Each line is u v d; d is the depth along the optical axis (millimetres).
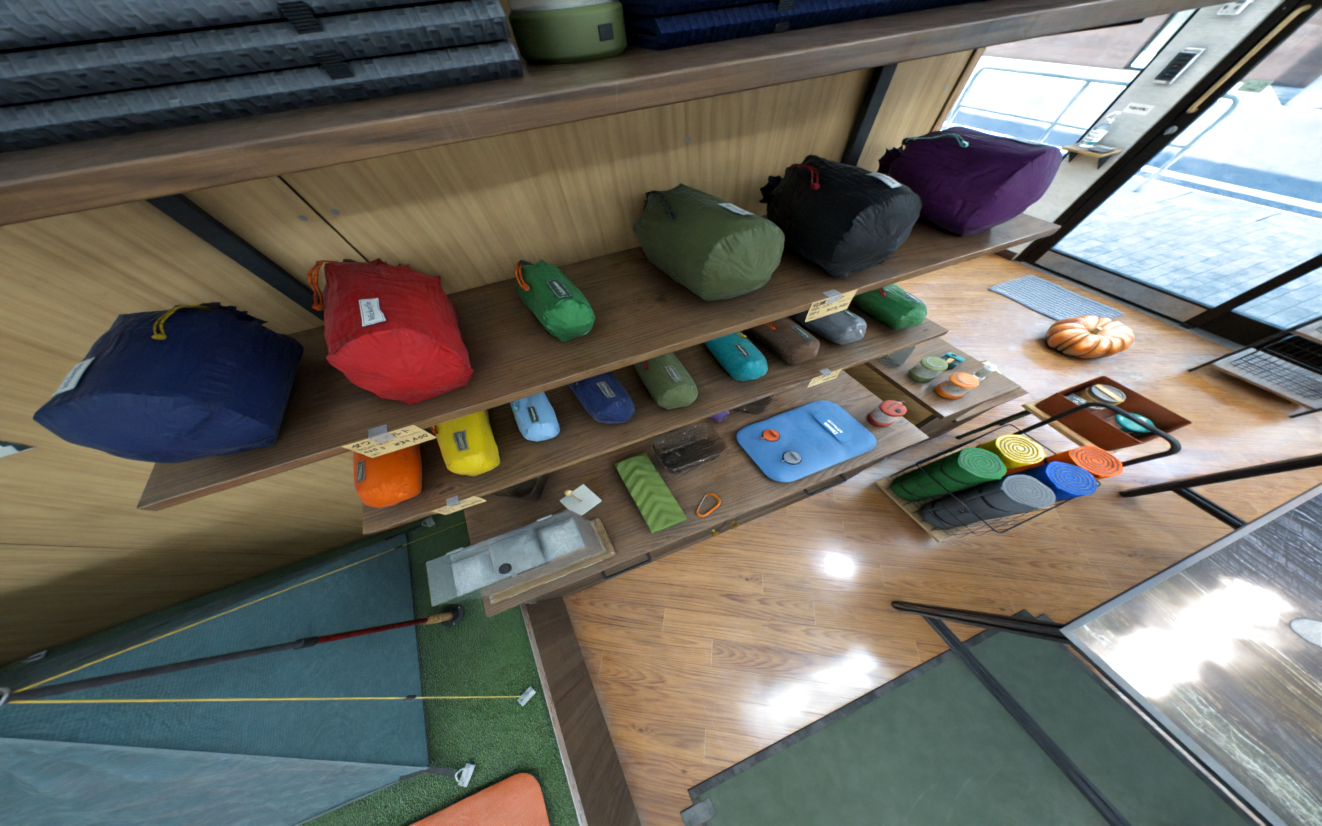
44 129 190
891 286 813
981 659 1292
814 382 791
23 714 454
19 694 400
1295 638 699
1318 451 1691
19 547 730
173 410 316
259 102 207
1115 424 1352
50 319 430
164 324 357
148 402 306
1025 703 1212
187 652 619
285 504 945
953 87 607
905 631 1362
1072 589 1411
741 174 601
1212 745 617
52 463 595
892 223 442
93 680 449
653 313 505
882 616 1397
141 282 432
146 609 1171
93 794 571
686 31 255
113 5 166
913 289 2661
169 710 565
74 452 592
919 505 1572
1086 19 281
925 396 1158
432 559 1255
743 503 975
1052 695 1220
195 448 342
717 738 1211
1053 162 476
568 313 432
